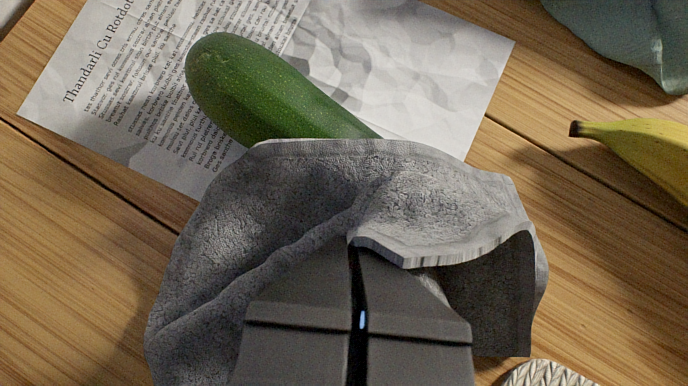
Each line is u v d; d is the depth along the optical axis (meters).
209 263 0.249
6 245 0.268
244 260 0.252
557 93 0.284
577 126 0.259
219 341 0.236
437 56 0.287
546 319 0.259
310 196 0.239
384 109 0.281
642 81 0.285
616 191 0.276
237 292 0.238
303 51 0.288
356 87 0.284
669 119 0.280
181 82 0.285
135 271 0.265
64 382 0.254
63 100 0.283
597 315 0.259
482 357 0.256
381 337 0.110
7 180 0.275
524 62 0.287
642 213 0.270
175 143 0.278
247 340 0.106
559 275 0.264
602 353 0.256
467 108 0.281
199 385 0.236
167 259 0.266
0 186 0.274
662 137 0.245
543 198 0.272
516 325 0.236
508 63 0.287
